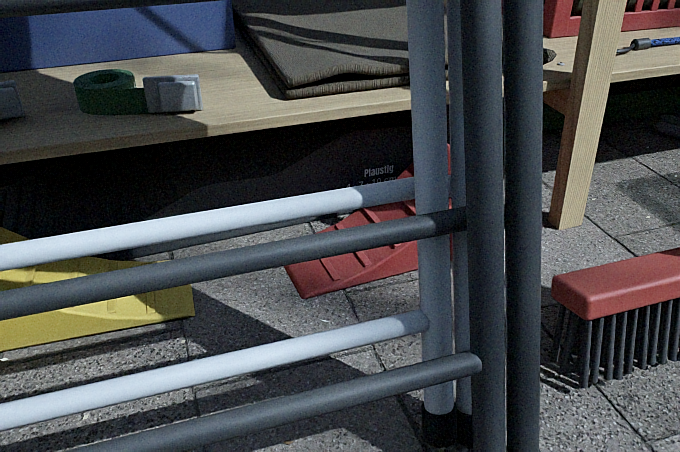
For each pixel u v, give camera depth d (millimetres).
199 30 711
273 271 657
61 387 521
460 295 427
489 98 339
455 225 384
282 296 622
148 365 542
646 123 983
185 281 343
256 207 389
